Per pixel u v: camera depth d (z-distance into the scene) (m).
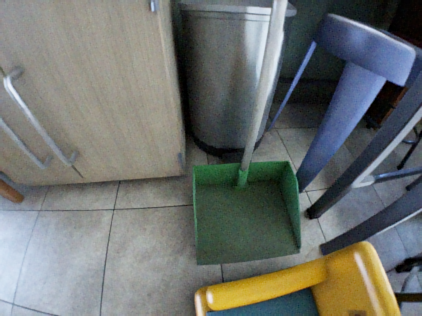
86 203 0.499
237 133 0.514
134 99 0.296
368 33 0.216
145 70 0.257
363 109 0.289
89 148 0.375
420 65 0.191
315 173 0.440
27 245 0.401
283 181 0.496
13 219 0.449
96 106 0.294
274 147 0.629
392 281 0.314
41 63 0.212
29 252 0.389
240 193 0.512
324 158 0.402
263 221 0.456
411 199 0.176
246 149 0.387
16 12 0.144
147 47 0.229
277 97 0.785
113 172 0.453
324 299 0.236
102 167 0.433
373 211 0.450
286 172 0.475
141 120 0.333
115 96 0.285
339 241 0.335
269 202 0.490
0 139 0.307
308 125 0.710
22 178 0.434
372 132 0.691
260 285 0.232
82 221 0.462
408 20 0.389
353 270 0.181
